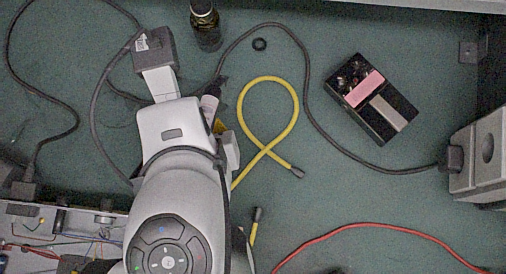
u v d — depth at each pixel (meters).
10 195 0.731
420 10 0.934
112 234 0.753
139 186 0.563
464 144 0.774
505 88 0.795
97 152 0.890
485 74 0.876
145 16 0.935
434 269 0.853
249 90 0.909
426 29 0.928
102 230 0.725
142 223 0.452
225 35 0.928
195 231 0.449
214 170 0.552
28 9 0.938
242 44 0.925
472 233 0.863
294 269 0.853
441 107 0.902
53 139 0.799
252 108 0.903
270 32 0.928
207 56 0.921
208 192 0.495
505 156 0.646
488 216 0.868
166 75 0.572
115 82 0.913
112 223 0.732
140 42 0.573
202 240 0.449
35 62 0.920
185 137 0.570
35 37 0.928
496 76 0.832
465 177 0.758
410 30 0.927
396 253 0.857
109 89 0.911
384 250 0.858
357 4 0.937
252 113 0.901
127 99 0.907
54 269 0.739
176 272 0.450
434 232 0.863
